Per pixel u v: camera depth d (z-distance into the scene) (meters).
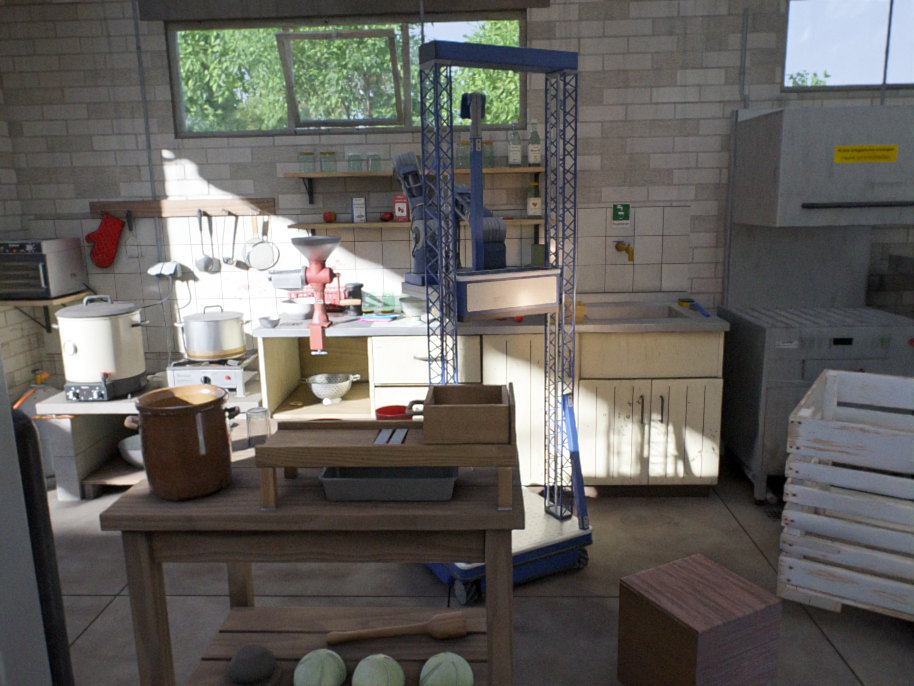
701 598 2.062
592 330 3.322
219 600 2.743
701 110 3.802
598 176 3.892
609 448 3.453
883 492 2.286
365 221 3.831
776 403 3.324
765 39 3.719
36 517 0.425
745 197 3.557
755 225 3.751
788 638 2.434
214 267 4.070
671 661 2.015
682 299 3.814
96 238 4.015
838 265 3.774
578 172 3.894
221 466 1.693
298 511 1.596
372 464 1.585
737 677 2.017
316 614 2.258
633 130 3.837
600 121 3.837
